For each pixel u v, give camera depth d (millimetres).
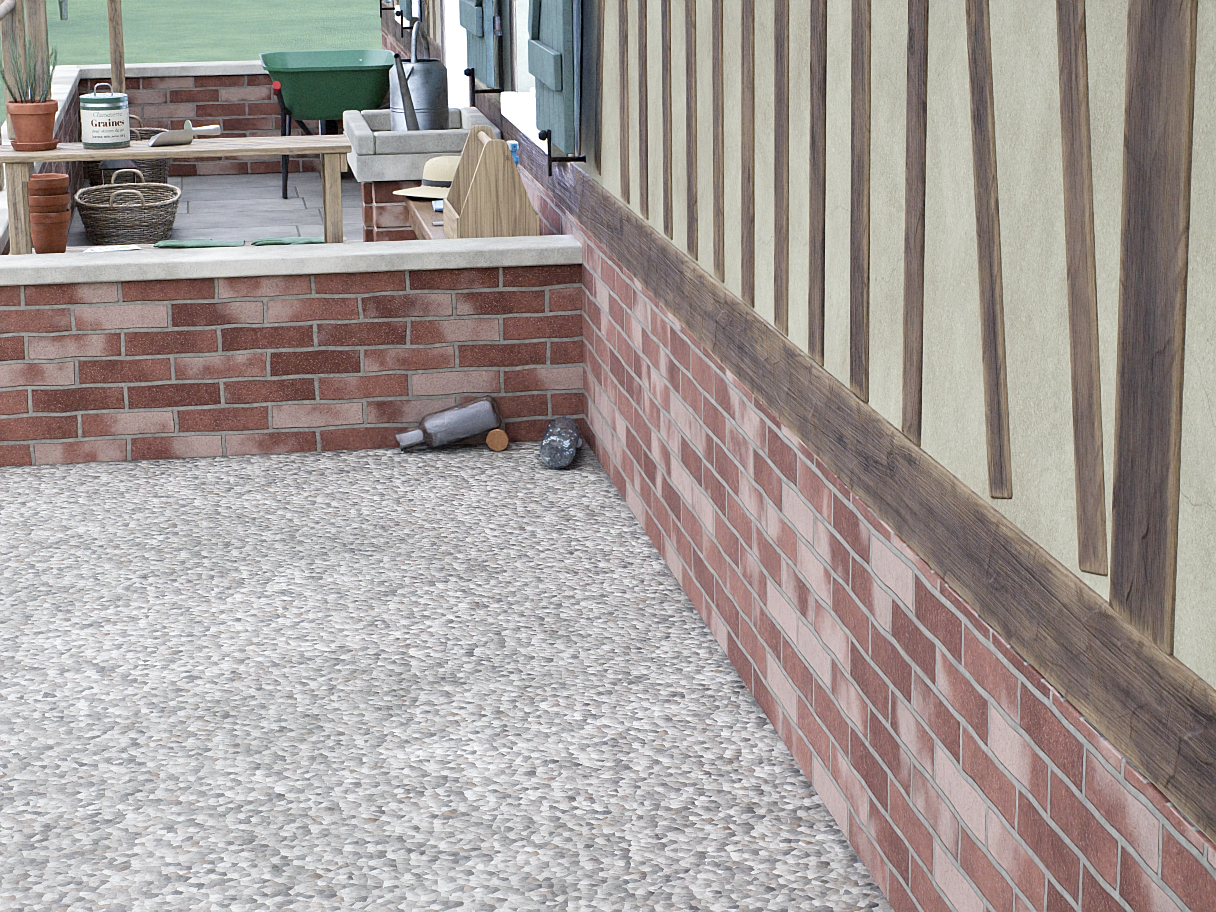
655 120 5519
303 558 5692
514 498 6181
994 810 3272
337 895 3880
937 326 3448
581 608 5298
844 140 3899
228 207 11114
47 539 5874
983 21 3166
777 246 4371
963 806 3410
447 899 3860
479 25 7928
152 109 12074
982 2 3167
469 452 6647
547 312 6690
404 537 5851
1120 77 2716
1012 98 3081
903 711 3691
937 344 3452
